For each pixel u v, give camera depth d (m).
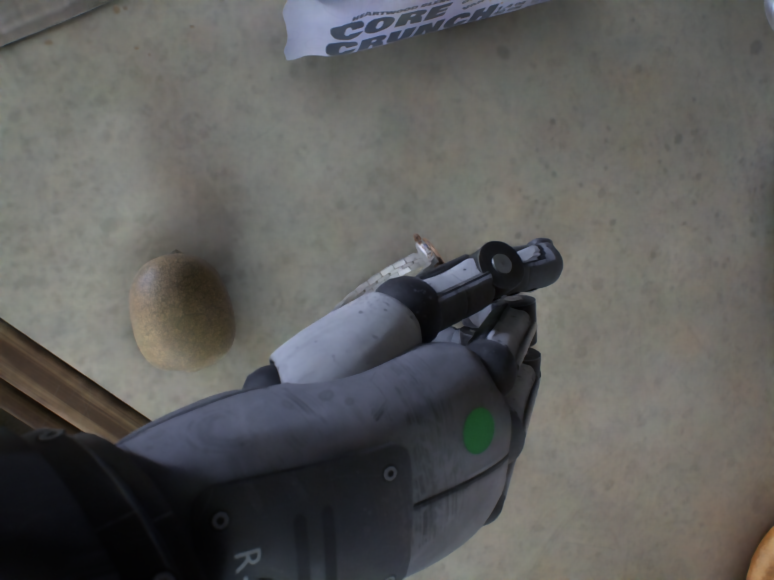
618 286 0.294
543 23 0.270
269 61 0.240
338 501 0.094
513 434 0.124
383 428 0.100
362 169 0.254
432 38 0.257
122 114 0.228
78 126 0.224
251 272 0.246
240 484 0.087
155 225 0.235
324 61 0.246
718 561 0.328
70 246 0.227
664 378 0.306
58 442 0.077
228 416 0.094
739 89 0.302
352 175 0.253
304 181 0.248
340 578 0.097
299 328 0.254
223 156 0.239
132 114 0.229
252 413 0.095
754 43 0.301
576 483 0.298
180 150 0.234
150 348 0.198
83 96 0.223
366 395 0.102
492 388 0.116
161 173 0.233
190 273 0.201
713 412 0.317
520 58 0.269
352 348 0.108
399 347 0.113
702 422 0.316
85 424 0.235
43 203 0.223
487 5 0.232
